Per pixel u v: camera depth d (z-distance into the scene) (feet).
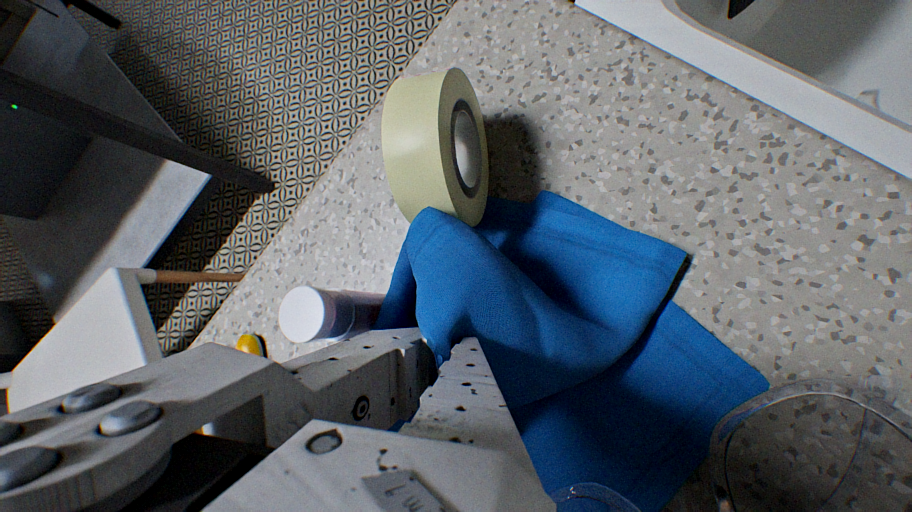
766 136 0.462
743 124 0.472
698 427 0.437
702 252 0.465
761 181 0.457
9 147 4.217
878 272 0.410
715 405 0.435
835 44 1.539
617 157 0.514
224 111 5.158
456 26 0.626
